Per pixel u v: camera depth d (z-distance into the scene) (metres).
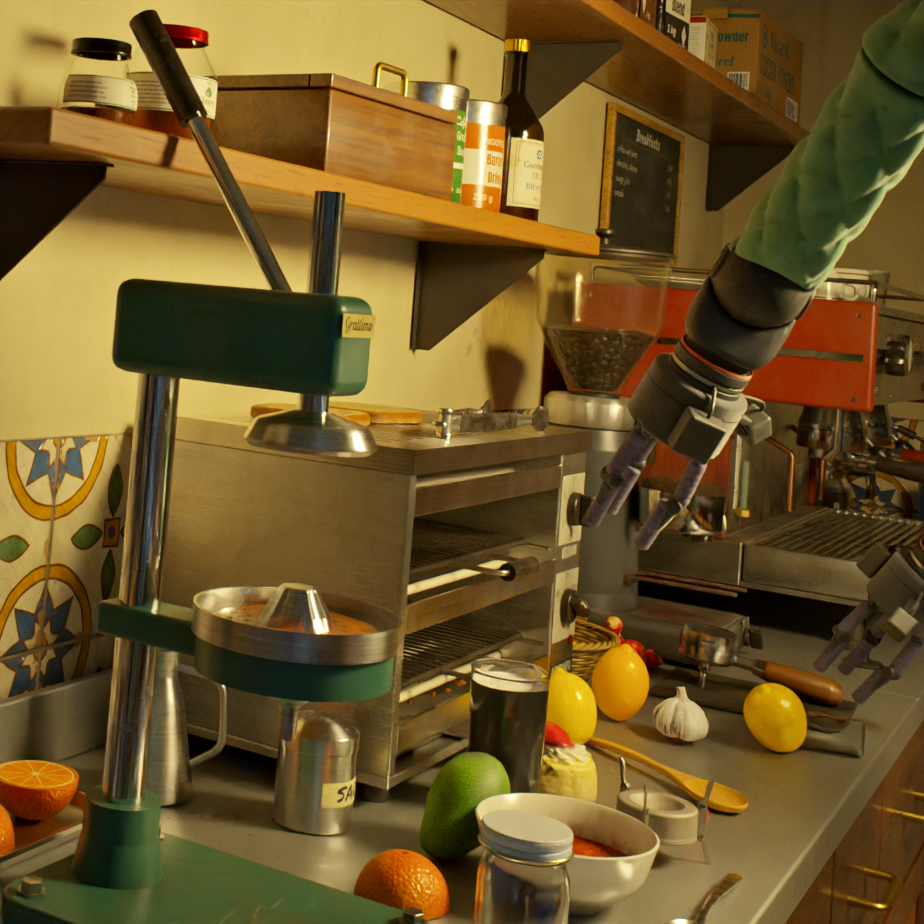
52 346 1.411
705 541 2.089
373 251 1.975
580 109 2.645
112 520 1.503
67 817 1.248
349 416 1.516
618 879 1.118
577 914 1.144
